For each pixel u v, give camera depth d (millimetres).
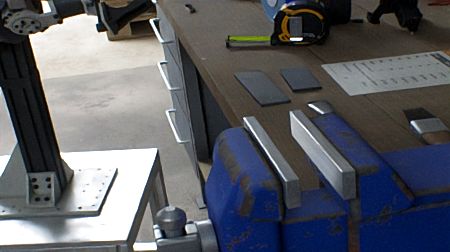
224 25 1401
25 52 1455
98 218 1508
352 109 944
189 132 2364
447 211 548
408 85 1008
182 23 1442
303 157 821
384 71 1072
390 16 1364
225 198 520
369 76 1057
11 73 1459
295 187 484
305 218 547
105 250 1438
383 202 511
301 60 1156
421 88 996
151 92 3490
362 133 870
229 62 1177
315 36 1213
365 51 1173
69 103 3437
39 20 1148
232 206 513
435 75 1038
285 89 1036
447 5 1407
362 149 524
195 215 2338
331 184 518
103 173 1688
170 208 546
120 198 1584
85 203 1556
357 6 1457
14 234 1474
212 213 553
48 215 1535
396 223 544
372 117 914
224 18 1452
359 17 1376
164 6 1625
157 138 2956
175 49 2239
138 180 1659
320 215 549
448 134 822
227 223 519
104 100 3437
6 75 1472
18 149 1548
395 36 1239
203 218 2316
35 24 1151
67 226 1487
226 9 1523
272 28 1352
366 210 512
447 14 1345
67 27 4852
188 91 2189
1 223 1521
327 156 512
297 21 1202
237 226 520
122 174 1696
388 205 513
